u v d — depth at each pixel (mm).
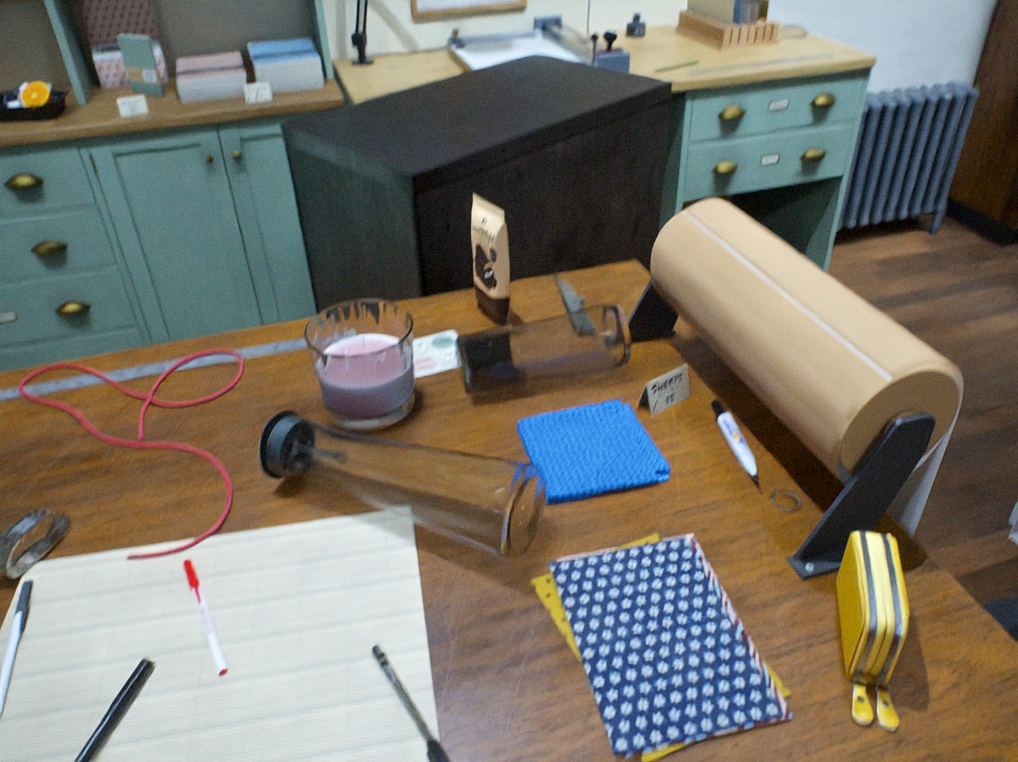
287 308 2476
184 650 717
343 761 630
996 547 2013
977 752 627
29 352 2300
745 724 645
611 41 2163
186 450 948
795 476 886
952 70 3265
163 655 713
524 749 638
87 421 998
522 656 707
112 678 696
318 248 1594
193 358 1102
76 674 700
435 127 1451
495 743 643
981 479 2213
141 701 677
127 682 677
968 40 3211
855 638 660
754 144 2414
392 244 1395
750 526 827
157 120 2063
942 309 2942
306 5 2401
